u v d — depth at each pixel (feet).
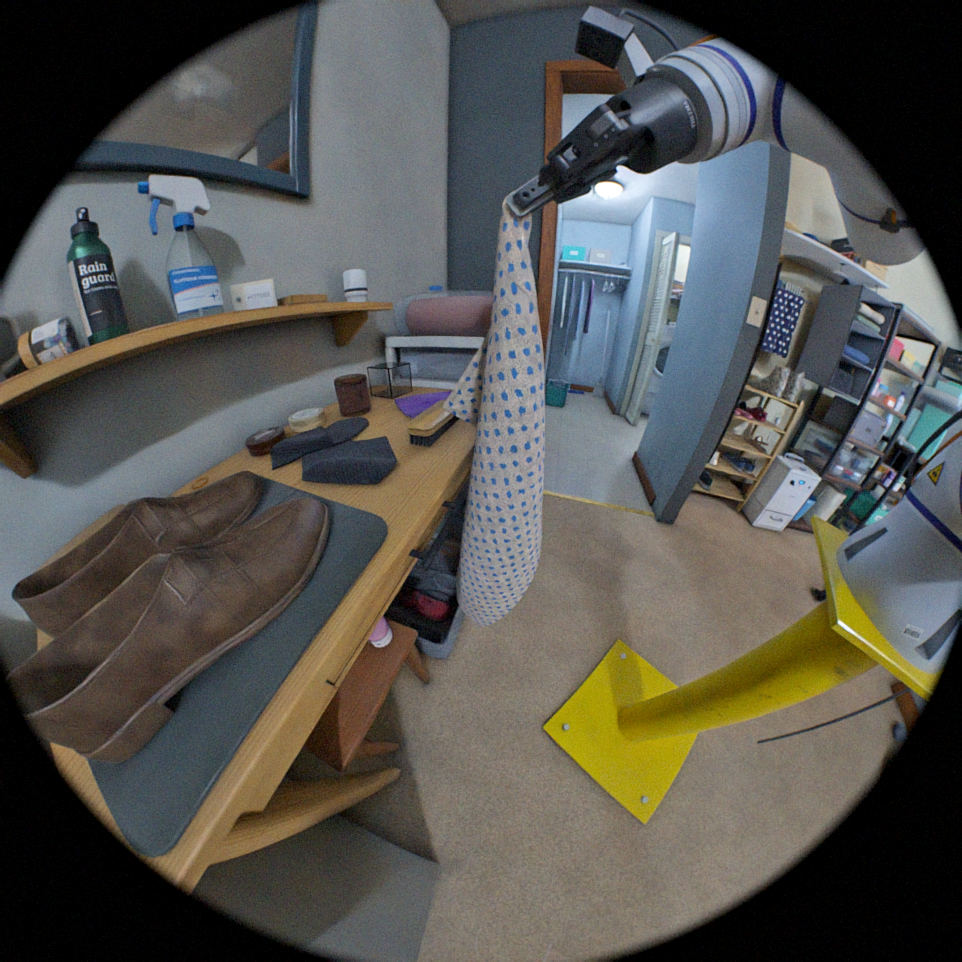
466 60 1.076
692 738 1.421
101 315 0.334
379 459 1.025
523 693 2.117
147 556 0.440
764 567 3.030
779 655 0.635
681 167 2.874
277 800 0.358
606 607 2.897
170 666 0.259
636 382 8.014
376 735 1.719
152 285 0.551
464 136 1.859
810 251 1.547
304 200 1.033
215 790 0.168
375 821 1.073
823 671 0.406
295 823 0.352
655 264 5.736
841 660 0.350
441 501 0.966
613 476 5.462
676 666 2.120
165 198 0.344
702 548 3.574
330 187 1.135
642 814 0.982
